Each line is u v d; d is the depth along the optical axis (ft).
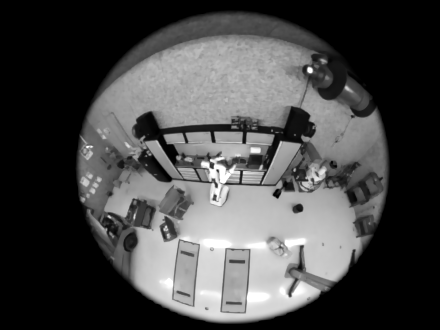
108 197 8.772
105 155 8.475
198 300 3.681
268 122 6.542
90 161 5.749
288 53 2.734
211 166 6.777
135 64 2.603
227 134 6.638
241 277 5.414
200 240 7.535
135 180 11.272
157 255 5.962
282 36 1.861
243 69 3.908
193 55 3.173
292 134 5.625
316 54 2.064
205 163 6.686
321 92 3.425
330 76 2.119
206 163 6.666
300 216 8.561
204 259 6.428
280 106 5.441
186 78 4.256
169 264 5.643
